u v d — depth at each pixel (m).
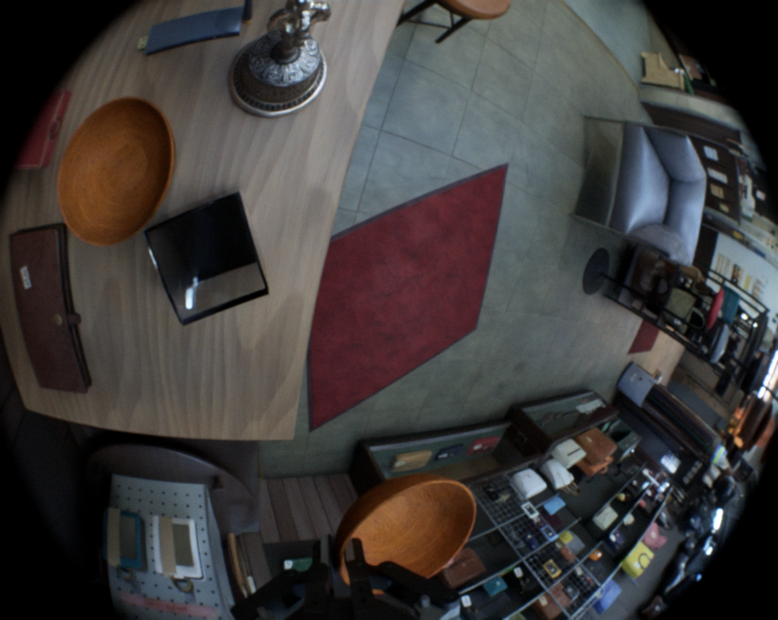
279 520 1.413
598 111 1.398
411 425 1.911
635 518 1.731
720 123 0.843
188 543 0.307
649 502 1.695
